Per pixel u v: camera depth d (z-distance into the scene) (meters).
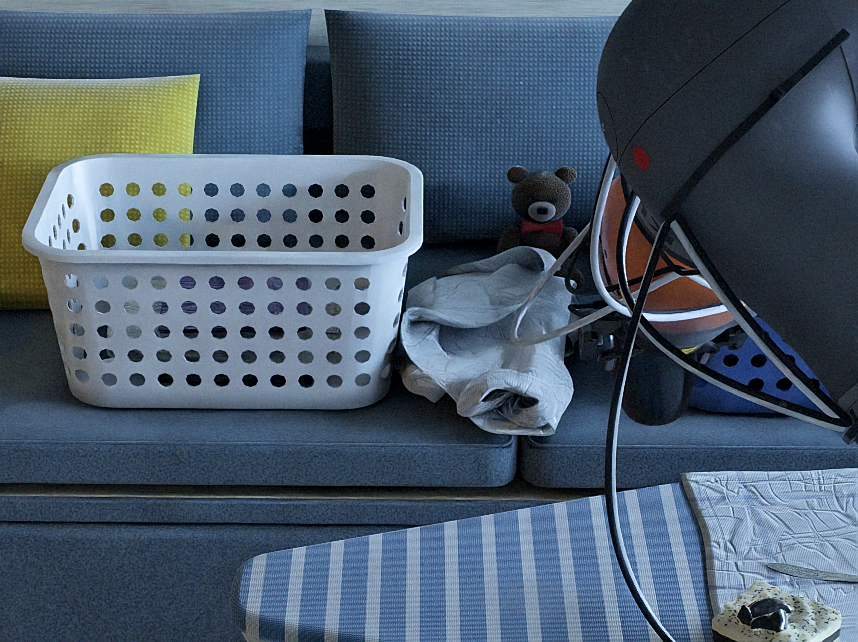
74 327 3.041
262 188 3.372
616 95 1.050
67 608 2.982
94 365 2.880
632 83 1.039
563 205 3.248
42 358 3.060
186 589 2.968
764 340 1.018
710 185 1.021
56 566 2.950
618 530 1.103
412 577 1.676
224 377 2.977
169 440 2.877
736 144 1.015
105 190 3.173
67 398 2.949
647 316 1.325
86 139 3.195
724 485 1.816
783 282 1.018
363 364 2.884
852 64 1.024
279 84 3.350
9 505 2.906
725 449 2.873
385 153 3.348
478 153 3.331
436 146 3.331
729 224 1.022
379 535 1.735
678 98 1.026
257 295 2.817
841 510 1.779
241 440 2.877
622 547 1.105
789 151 1.012
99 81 3.272
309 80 3.466
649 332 1.078
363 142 3.359
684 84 1.025
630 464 2.877
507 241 3.272
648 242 1.395
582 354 1.691
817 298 1.009
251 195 3.119
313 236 3.493
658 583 1.672
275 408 2.918
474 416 2.864
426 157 3.336
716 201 1.021
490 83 3.309
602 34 3.334
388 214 3.113
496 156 3.333
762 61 1.018
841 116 1.030
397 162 3.091
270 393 2.904
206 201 3.122
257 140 3.349
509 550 1.715
